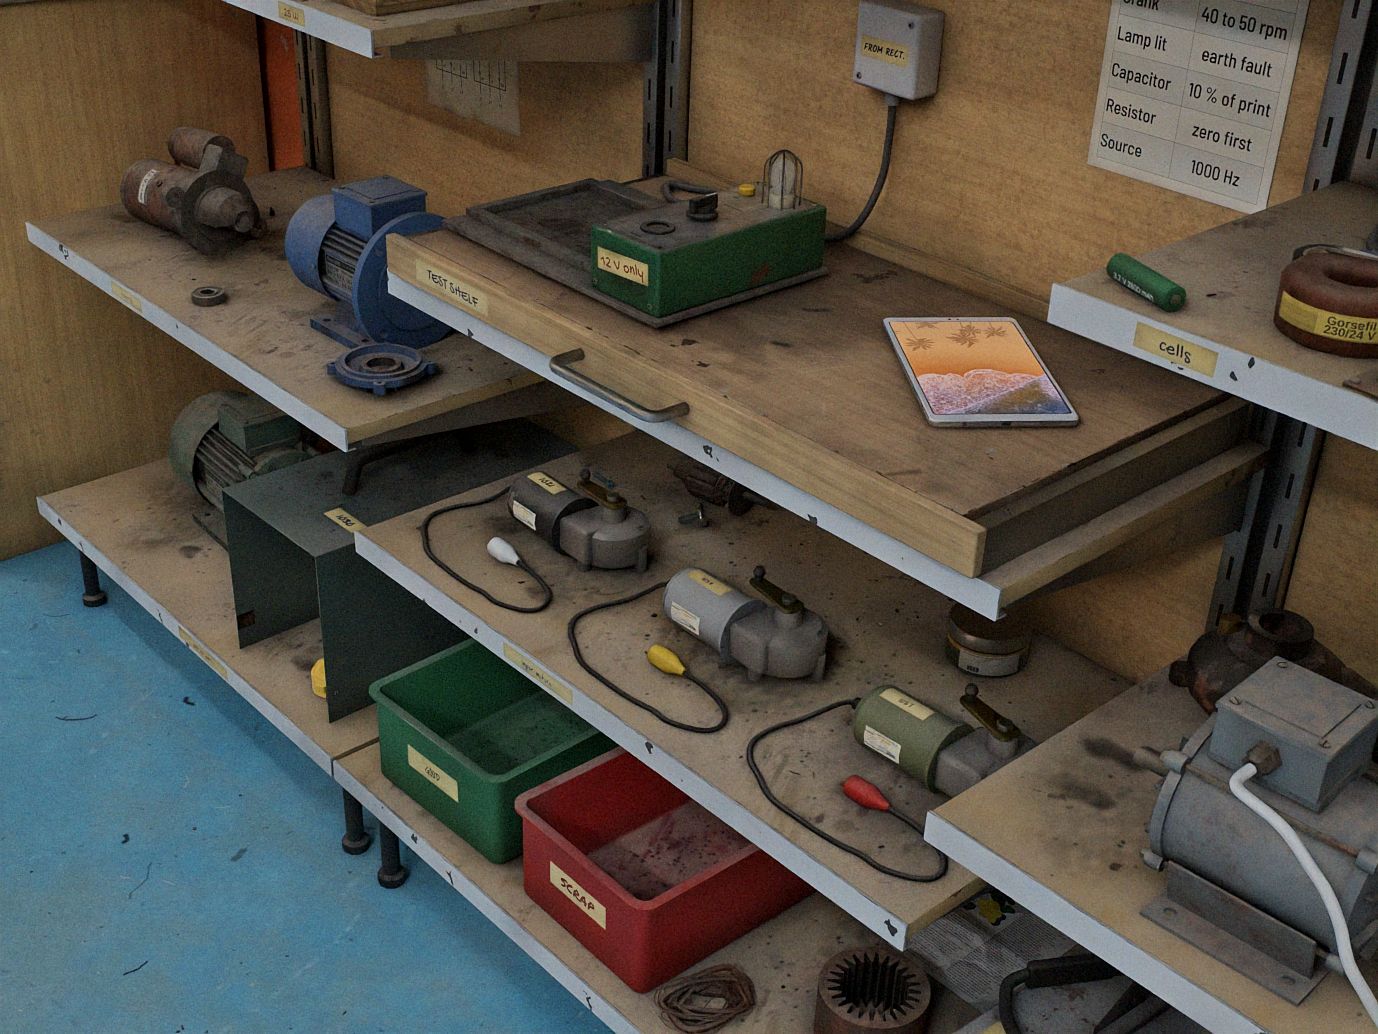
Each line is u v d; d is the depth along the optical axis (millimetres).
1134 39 1452
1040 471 1306
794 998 1669
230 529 2077
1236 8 1374
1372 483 1416
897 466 1305
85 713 2329
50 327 2567
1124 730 1381
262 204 2403
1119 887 1215
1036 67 1538
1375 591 1446
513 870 1816
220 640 2176
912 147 1677
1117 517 1340
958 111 1621
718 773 1507
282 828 2136
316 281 2000
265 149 2694
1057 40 1512
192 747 2272
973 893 1405
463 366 1951
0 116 2392
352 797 2060
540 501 1811
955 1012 1660
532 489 1826
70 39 2416
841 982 1624
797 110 1779
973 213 1646
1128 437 1364
